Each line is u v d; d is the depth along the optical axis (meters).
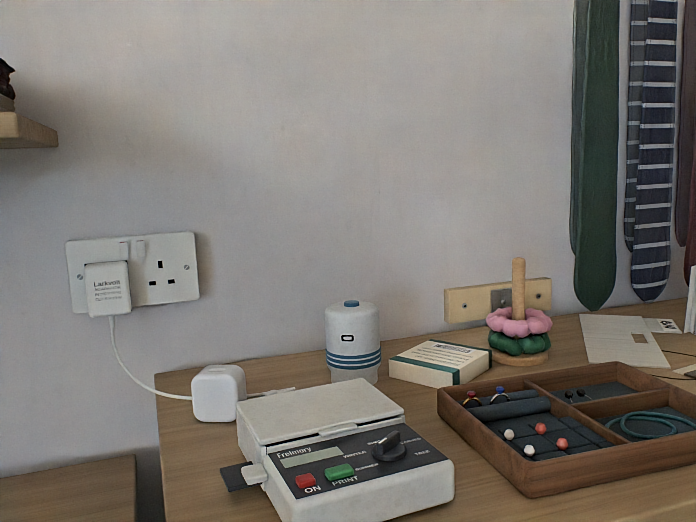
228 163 0.779
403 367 0.694
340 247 0.845
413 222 0.876
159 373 0.754
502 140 0.905
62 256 0.731
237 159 0.782
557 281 0.975
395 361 0.701
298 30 0.784
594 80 0.862
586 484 0.461
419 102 0.853
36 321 0.732
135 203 0.749
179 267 0.743
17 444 0.745
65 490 0.681
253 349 0.826
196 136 0.761
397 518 0.434
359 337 0.666
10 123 0.467
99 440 0.776
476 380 0.690
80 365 0.756
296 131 0.802
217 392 0.597
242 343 0.819
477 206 0.907
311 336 0.850
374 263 0.866
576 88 0.912
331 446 0.469
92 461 0.746
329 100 0.810
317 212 0.827
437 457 0.445
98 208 0.736
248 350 0.823
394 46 0.829
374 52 0.821
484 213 0.913
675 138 1.011
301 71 0.793
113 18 0.712
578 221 0.886
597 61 0.859
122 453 0.788
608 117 0.880
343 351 0.670
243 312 0.814
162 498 0.814
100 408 0.771
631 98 0.949
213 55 0.754
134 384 0.780
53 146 0.681
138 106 0.735
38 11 0.686
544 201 0.945
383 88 0.833
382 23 0.819
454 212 0.896
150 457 0.801
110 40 0.714
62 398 0.754
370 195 0.849
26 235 0.715
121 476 0.706
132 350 0.773
